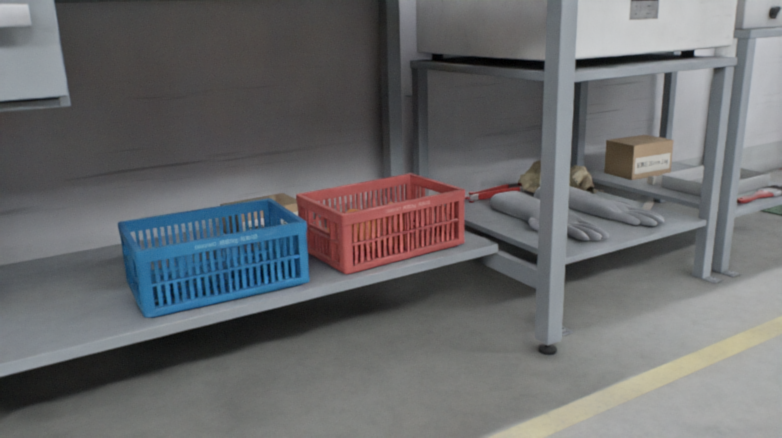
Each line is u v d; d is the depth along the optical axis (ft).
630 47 4.705
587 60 5.375
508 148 6.927
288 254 4.378
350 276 4.303
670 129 7.787
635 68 4.741
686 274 5.899
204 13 5.094
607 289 5.635
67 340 3.552
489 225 5.662
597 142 7.569
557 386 4.220
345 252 4.246
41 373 4.551
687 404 3.993
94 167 4.952
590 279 5.850
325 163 5.903
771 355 4.516
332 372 4.459
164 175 5.222
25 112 4.644
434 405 4.055
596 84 7.352
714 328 4.911
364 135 6.036
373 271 4.375
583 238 5.139
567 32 3.998
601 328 4.960
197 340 4.951
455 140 6.561
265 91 5.477
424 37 5.755
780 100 9.187
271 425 3.904
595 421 3.855
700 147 8.535
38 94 2.632
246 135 5.482
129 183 5.104
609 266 6.128
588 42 4.493
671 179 6.552
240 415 4.010
